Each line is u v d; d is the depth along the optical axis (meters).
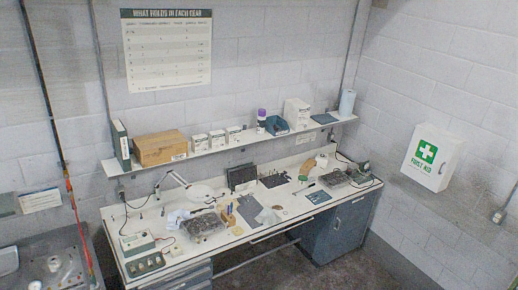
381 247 3.391
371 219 3.425
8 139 1.872
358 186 3.041
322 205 2.765
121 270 2.043
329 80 3.043
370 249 3.527
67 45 1.817
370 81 3.074
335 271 3.345
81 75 1.921
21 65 1.747
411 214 3.003
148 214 2.506
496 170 2.334
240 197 2.765
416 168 2.702
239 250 3.487
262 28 2.420
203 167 2.719
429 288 3.009
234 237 2.377
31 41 1.677
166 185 2.603
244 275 3.217
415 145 2.665
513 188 2.242
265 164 3.064
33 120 1.894
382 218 3.299
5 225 2.081
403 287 3.241
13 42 1.687
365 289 3.187
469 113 2.404
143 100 2.188
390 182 3.124
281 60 2.646
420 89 2.679
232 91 2.531
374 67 3.001
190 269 2.187
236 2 2.221
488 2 2.164
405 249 3.142
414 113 2.768
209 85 2.402
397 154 2.994
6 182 1.970
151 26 2.000
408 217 3.041
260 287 3.115
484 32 2.217
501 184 2.326
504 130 2.241
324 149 3.438
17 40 1.691
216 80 2.414
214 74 2.383
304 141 3.242
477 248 2.564
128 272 2.025
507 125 2.220
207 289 2.436
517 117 2.163
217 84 2.433
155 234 2.339
